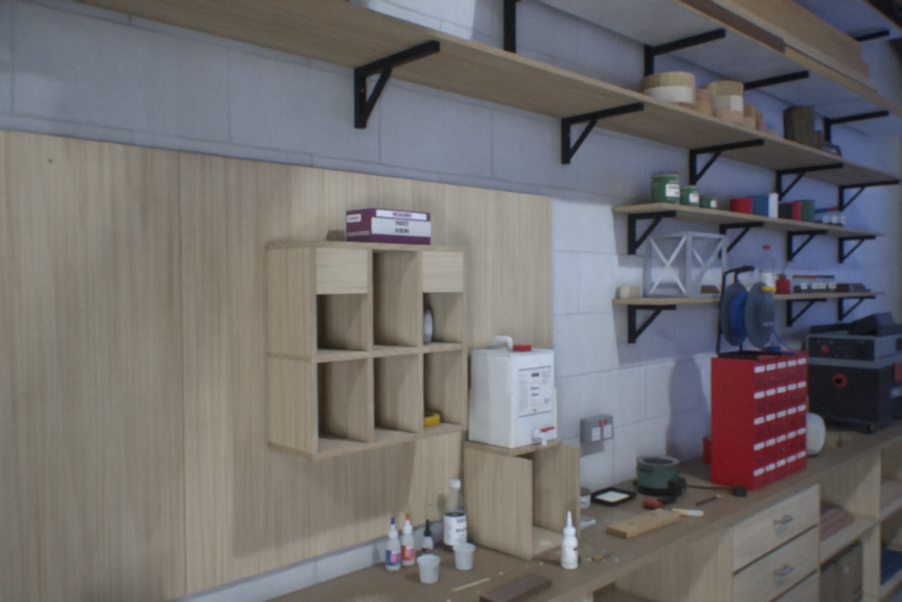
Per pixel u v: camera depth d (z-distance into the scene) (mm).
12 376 1416
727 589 2501
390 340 1944
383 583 1915
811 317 4166
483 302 2308
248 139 1769
